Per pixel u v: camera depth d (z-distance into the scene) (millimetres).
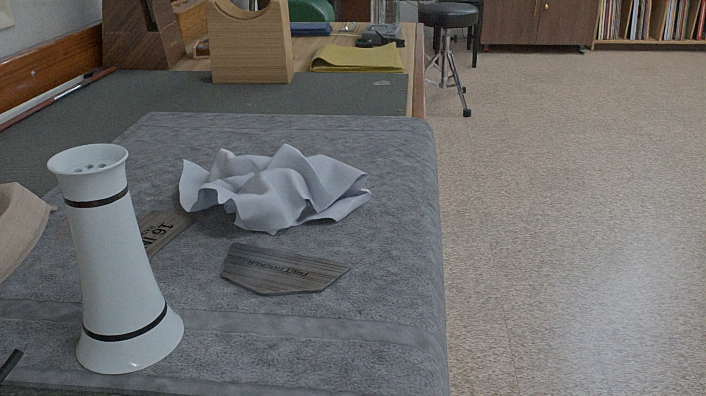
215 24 834
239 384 327
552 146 2901
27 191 477
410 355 347
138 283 332
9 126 711
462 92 3321
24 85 792
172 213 507
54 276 424
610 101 3512
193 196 519
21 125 726
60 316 383
